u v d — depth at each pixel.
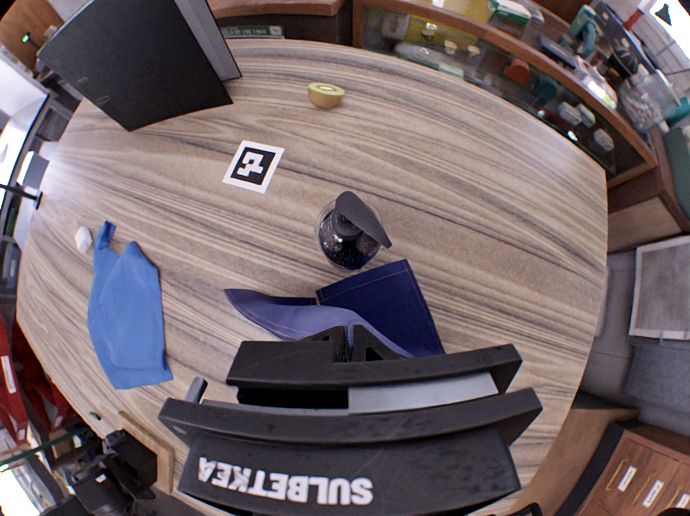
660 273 0.437
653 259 0.482
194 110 0.378
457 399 0.056
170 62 0.245
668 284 0.387
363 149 0.368
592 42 0.290
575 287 0.341
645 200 0.408
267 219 0.358
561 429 0.411
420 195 0.359
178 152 0.374
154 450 0.300
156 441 0.308
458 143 0.369
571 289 0.341
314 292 0.346
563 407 0.317
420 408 0.056
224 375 0.334
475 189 0.360
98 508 0.111
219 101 0.367
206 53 0.307
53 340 0.337
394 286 0.342
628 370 0.544
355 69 0.387
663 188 0.313
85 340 0.339
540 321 0.336
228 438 0.050
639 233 0.560
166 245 0.356
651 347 0.428
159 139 0.380
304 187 0.362
